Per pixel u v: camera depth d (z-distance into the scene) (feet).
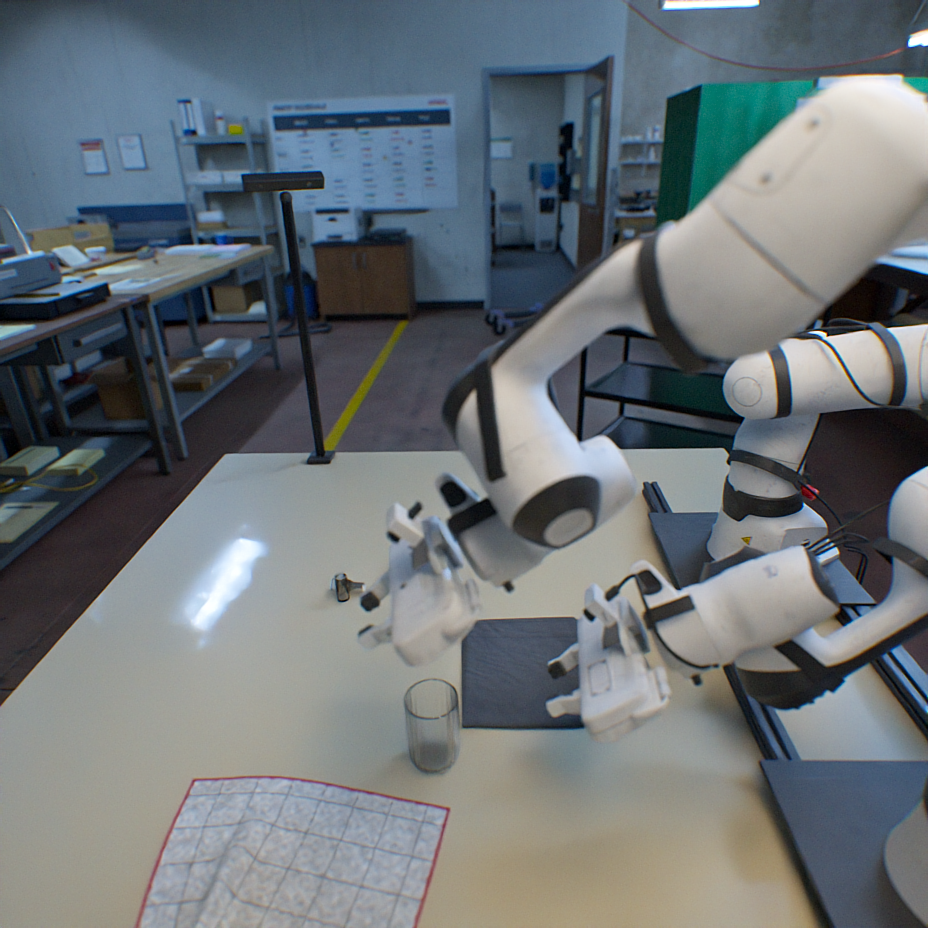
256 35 18.896
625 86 32.704
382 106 19.492
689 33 31.566
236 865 2.192
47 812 2.472
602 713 2.074
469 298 21.914
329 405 13.687
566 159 28.808
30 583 8.024
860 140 1.186
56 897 2.177
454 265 21.466
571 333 1.774
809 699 2.283
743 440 3.414
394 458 5.373
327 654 3.240
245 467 5.297
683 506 4.500
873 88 1.194
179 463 11.200
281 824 2.394
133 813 2.460
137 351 9.840
